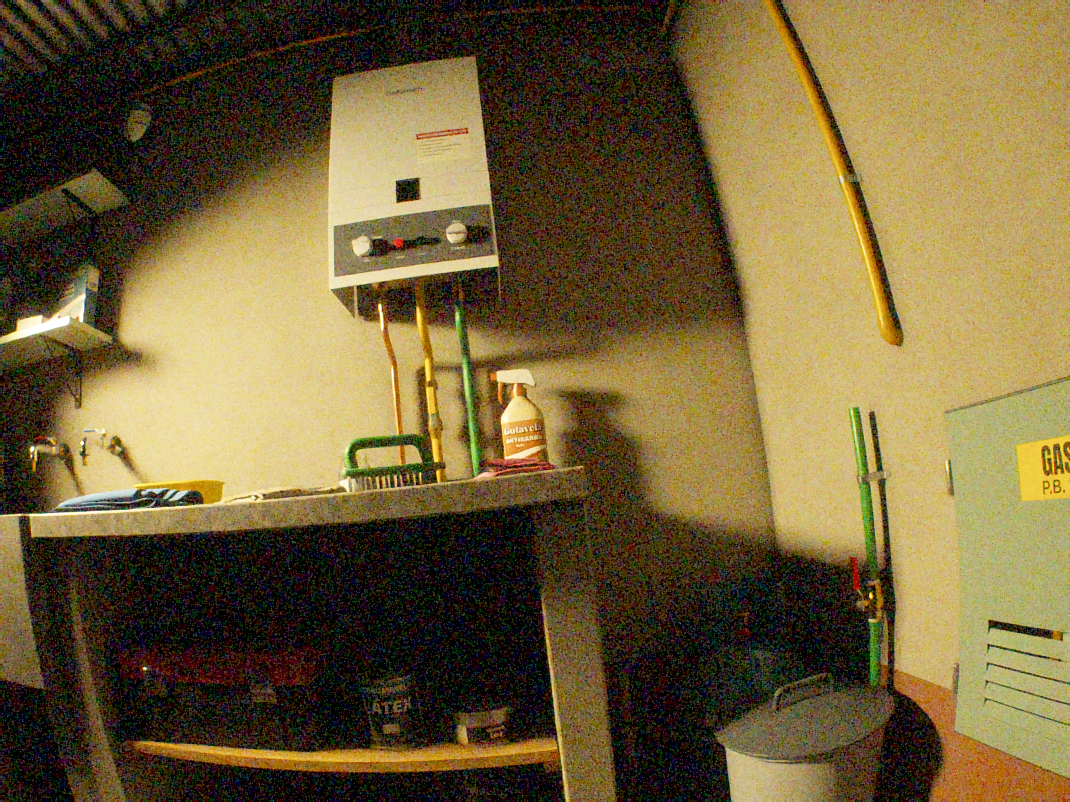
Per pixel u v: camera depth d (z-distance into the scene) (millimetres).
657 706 1305
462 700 938
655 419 1415
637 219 1494
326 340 1425
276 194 1486
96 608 859
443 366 1422
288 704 852
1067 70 345
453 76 1299
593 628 838
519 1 1607
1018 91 436
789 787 690
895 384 841
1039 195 457
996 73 462
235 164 1501
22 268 1443
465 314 1443
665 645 1331
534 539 859
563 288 1459
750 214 1309
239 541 1342
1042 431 508
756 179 1238
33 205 1286
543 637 977
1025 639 520
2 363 1319
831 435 1074
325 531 1354
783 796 694
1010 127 472
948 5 495
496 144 1520
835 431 1057
